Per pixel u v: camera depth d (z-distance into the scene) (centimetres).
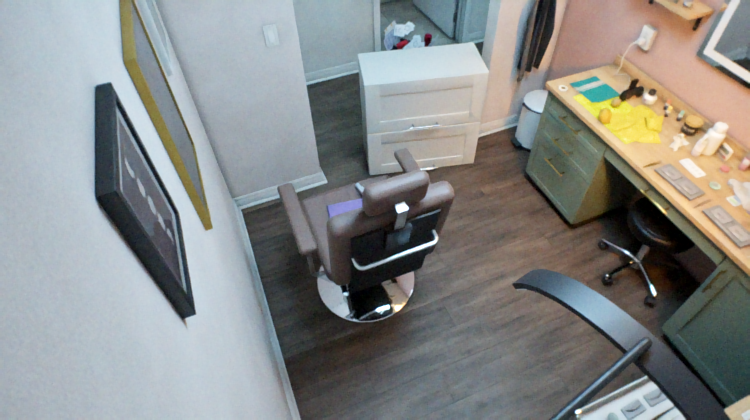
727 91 221.3
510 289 272.1
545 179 304.3
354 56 410.2
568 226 301.1
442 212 181.9
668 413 154.7
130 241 60.4
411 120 302.0
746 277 189.2
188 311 75.4
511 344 250.3
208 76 244.4
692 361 230.5
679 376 87.9
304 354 249.3
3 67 40.7
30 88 45.1
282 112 278.2
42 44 52.0
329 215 237.3
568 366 241.6
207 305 101.6
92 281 45.4
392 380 239.2
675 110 249.8
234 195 309.8
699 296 214.7
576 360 243.6
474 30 439.9
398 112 296.4
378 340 253.6
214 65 241.4
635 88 250.5
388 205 159.9
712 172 219.2
